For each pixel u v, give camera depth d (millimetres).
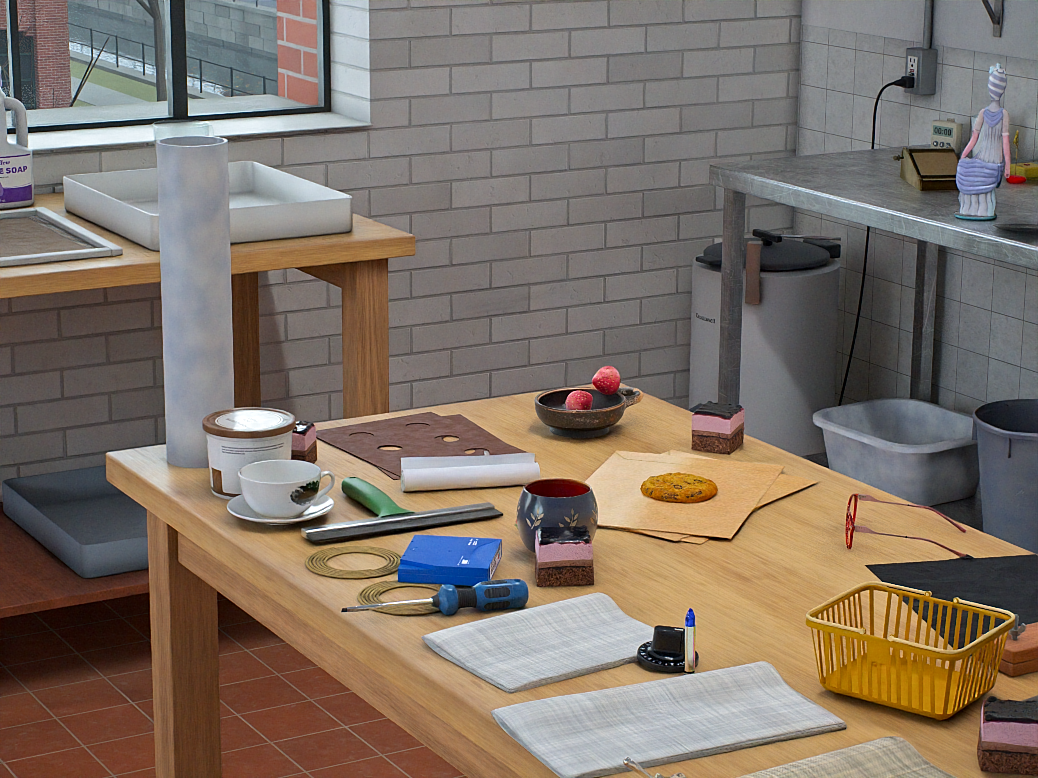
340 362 5533
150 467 3107
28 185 4899
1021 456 4786
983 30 5388
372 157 5456
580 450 3196
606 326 5882
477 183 5609
